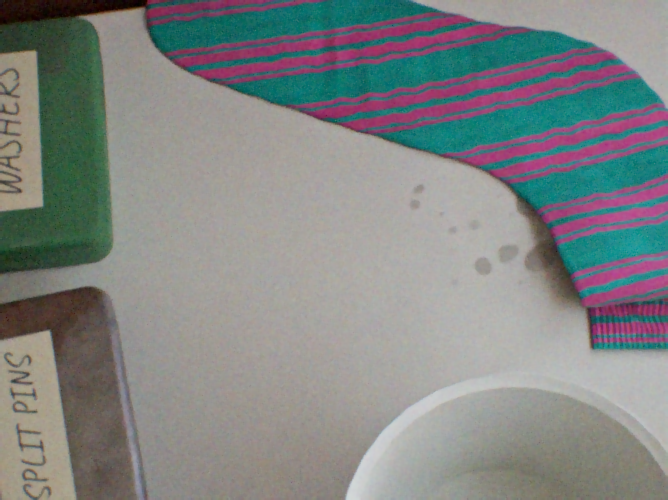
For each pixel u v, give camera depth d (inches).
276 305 26.44
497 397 22.49
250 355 26.10
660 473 21.79
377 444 21.82
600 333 26.02
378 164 27.44
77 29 27.17
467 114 27.67
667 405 25.62
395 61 28.14
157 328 26.32
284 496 25.15
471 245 26.80
